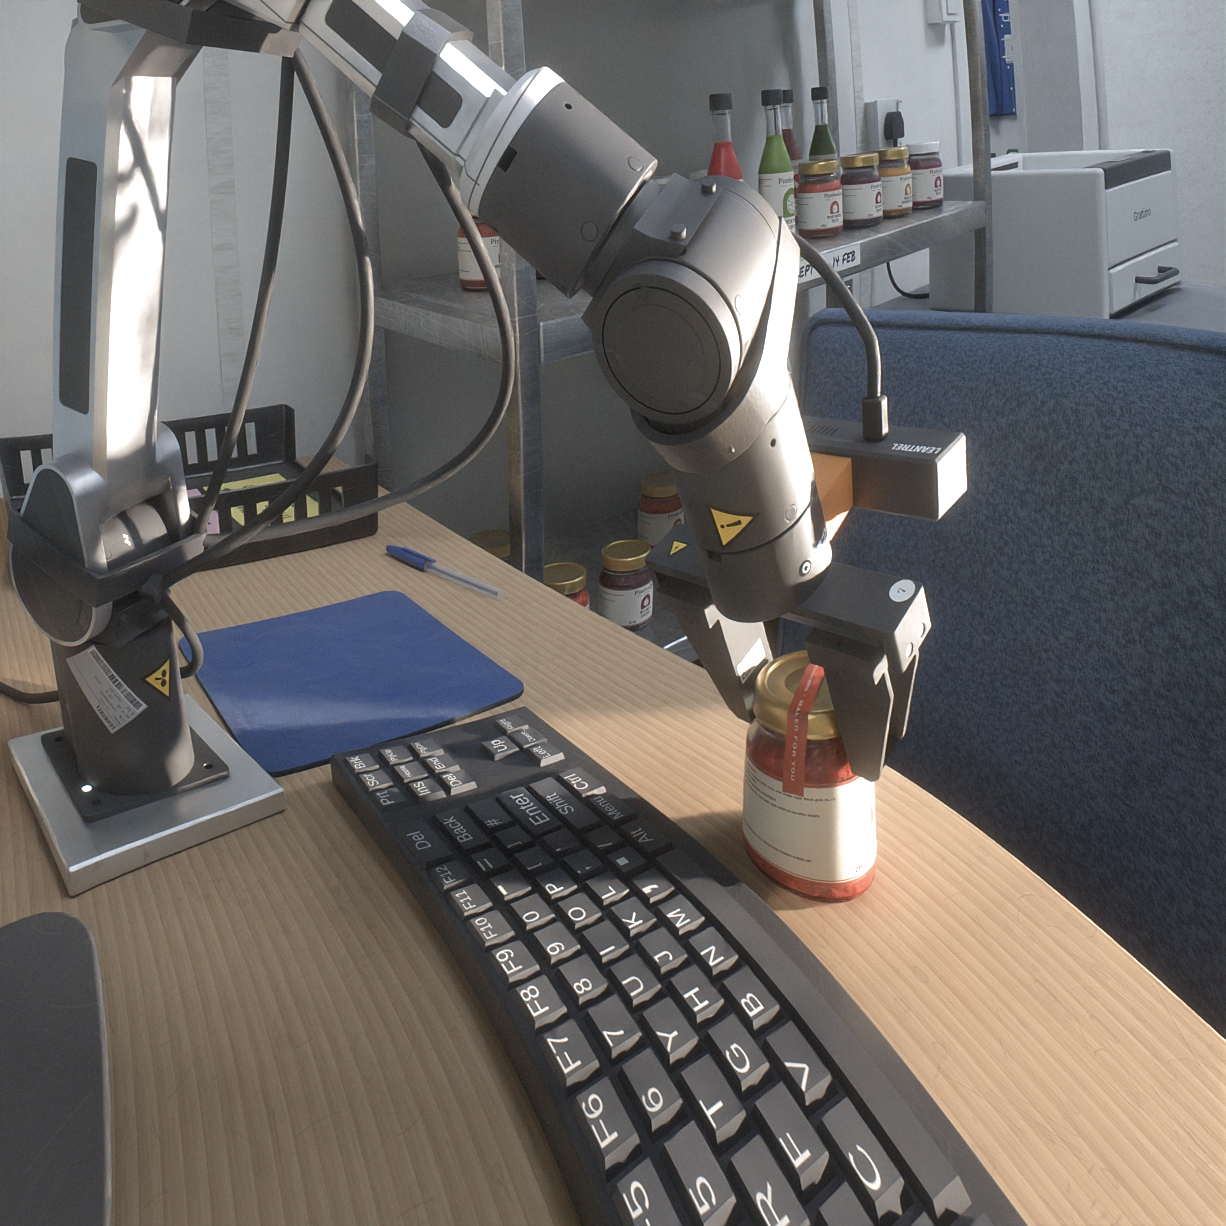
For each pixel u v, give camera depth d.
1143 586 0.525
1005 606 0.590
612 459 1.376
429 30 0.386
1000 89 5.376
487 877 0.366
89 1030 0.307
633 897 0.344
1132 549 0.529
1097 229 1.184
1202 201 2.085
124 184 0.451
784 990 0.300
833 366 0.754
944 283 1.452
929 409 0.665
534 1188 0.270
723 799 0.422
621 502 1.380
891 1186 0.259
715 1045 0.283
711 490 0.345
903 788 0.406
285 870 0.403
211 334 1.129
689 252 0.336
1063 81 3.871
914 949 0.331
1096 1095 0.301
